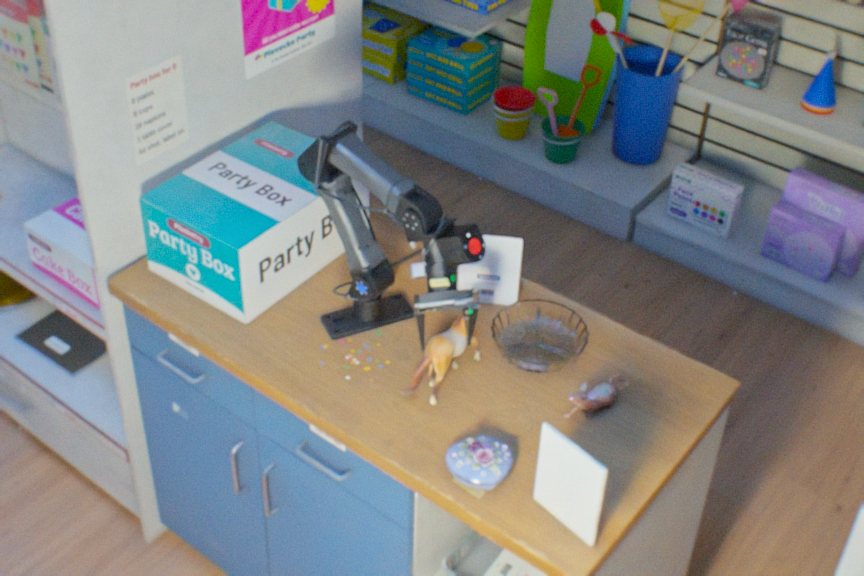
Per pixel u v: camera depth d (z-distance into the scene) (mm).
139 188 2366
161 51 2269
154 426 2581
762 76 3729
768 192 4133
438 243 1998
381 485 2065
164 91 2317
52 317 3067
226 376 2253
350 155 2057
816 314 3687
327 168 2116
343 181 2140
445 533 2221
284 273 2306
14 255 2828
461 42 4477
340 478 2089
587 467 1759
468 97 4438
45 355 2941
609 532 1859
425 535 2143
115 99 2217
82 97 2147
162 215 2259
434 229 2010
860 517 1812
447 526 2216
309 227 2321
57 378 2889
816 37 3791
